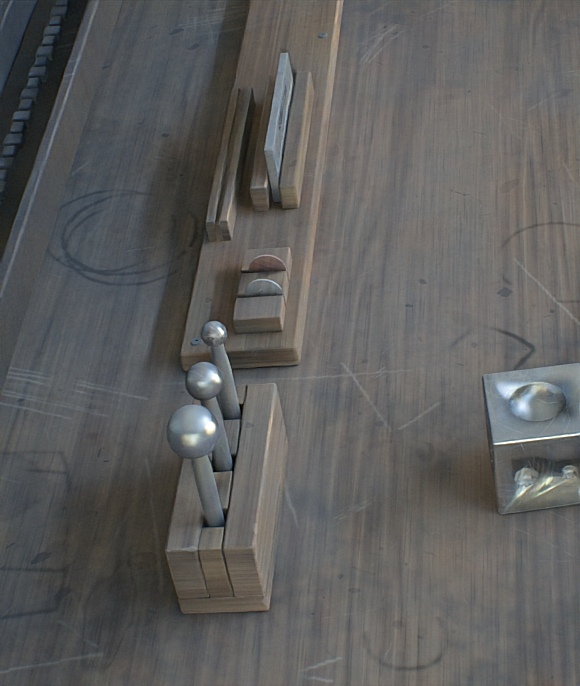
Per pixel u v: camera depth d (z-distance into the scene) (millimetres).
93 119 1294
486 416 928
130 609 915
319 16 1329
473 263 1096
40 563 950
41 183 989
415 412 999
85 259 1160
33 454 1019
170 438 841
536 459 900
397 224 1139
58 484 996
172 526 887
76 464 1007
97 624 910
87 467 1004
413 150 1202
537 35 1292
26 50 1161
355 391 1020
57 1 1179
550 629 864
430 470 961
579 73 1245
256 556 873
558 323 1040
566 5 1319
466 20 1324
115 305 1117
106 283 1136
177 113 1283
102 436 1022
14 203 1024
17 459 1018
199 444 838
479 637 867
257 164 1152
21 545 963
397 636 875
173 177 1220
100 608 919
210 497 872
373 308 1077
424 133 1216
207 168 1222
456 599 888
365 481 962
